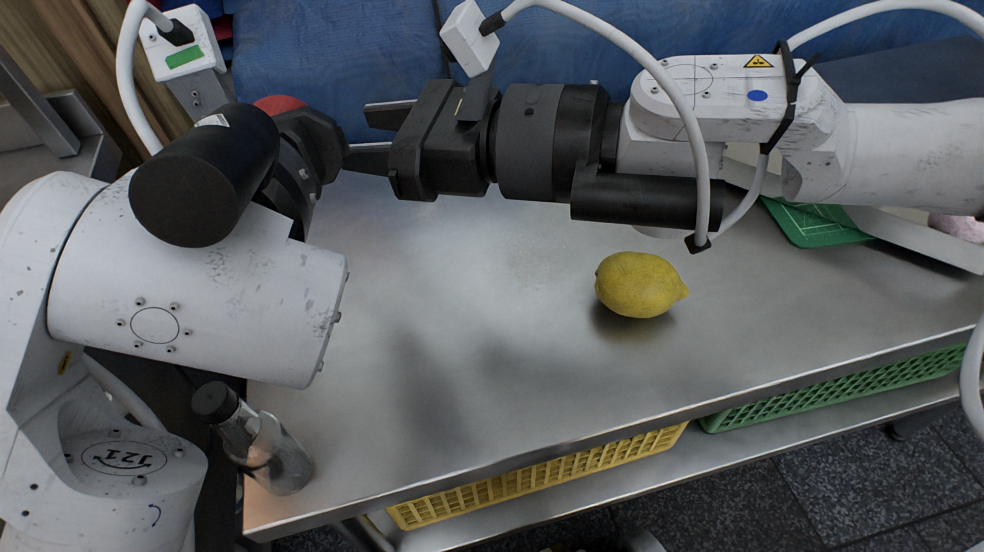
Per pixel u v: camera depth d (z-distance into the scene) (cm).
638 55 28.3
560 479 88.0
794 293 59.5
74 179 19.8
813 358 54.3
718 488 116.0
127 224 19.3
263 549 100.0
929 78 84.2
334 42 78.7
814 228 65.1
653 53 91.2
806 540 108.8
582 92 35.9
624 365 54.9
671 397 52.4
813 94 30.1
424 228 68.8
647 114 32.5
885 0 31.5
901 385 96.2
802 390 86.8
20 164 63.7
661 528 111.5
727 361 54.6
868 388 93.8
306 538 113.7
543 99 36.1
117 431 23.6
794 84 30.1
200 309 19.7
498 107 40.0
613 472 90.4
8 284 17.6
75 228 18.4
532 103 36.1
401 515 79.3
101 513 19.3
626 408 51.9
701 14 88.1
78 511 19.0
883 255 62.3
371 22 78.7
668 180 33.2
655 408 51.8
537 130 35.6
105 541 19.5
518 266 63.9
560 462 81.3
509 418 51.8
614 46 88.1
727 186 70.9
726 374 53.7
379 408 53.2
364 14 78.2
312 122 36.8
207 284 19.7
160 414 65.5
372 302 61.6
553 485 88.8
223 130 20.4
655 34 88.9
